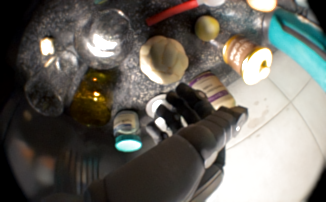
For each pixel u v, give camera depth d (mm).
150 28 183
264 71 176
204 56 250
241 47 196
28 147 111
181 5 154
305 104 174
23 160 86
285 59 260
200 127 73
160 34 195
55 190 117
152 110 327
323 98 127
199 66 267
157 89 287
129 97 282
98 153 278
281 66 264
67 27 131
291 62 241
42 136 155
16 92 116
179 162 55
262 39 239
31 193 64
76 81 209
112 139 356
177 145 62
